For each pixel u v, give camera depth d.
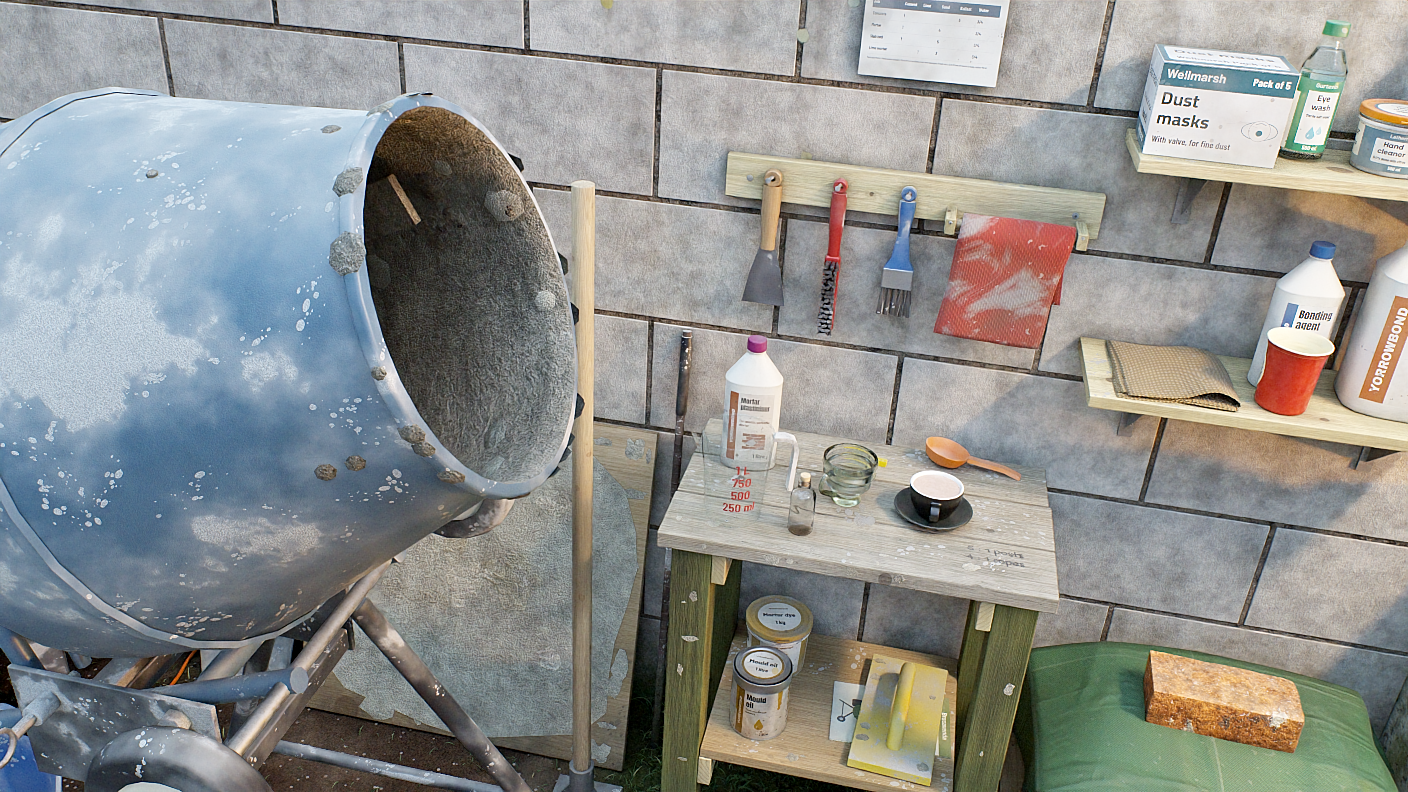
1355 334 1.736
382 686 2.377
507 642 2.304
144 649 1.168
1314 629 2.080
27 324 0.979
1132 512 2.051
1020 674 1.764
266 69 2.018
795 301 2.004
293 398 0.989
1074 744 1.858
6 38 2.097
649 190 1.968
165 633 1.120
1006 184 1.821
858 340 2.013
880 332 1.997
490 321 1.387
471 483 1.059
